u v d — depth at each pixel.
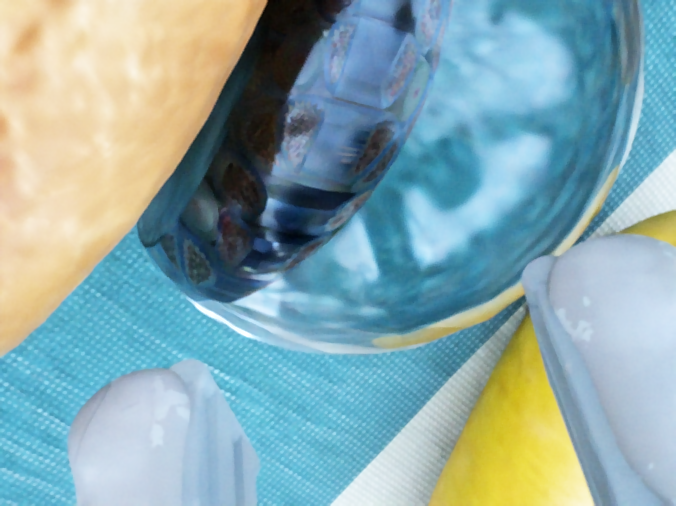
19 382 0.187
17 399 0.188
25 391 0.188
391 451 0.228
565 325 0.095
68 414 0.194
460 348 0.221
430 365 0.220
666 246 0.097
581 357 0.092
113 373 0.193
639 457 0.084
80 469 0.100
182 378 0.104
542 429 0.195
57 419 0.193
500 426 0.203
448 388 0.225
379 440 0.225
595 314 0.093
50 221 0.097
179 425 0.100
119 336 0.190
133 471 0.097
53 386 0.190
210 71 0.101
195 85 0.101
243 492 0.105
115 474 0.098
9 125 0.090
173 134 0.102
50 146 0.094
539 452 0.196
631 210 0.220
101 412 0.103
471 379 0.226
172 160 0.105
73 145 0.095
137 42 0.093
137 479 0.096
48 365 0.187
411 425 0.226
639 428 0.085
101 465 0.099
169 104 0.100
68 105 0.092
